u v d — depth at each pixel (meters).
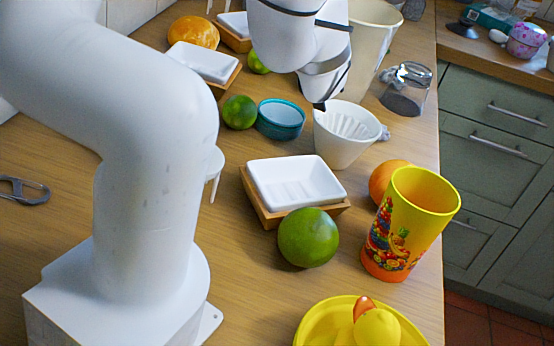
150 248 0.358
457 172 1.532
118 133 0.300
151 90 0.295
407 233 0.540
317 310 0.487
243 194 0.660
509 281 1.718
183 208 0.348
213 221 0.609
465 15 1.527
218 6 1.145
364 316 0.453
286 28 0.482
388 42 0.837
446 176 1.549
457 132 1.449
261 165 0.645
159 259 0.370
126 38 0.328
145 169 0.308
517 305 1.825
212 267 0.553
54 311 0.388
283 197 0.640
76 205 0.578
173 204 0.337
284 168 0.662
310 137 0.806
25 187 0.581
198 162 0.325
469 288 1.838
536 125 1.377
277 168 0.657
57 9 0.326
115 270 0.375
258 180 0.613
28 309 0.400
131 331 0.390
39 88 0.309
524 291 1.719
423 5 1.364
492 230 1.609
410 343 0.490
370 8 0.915
